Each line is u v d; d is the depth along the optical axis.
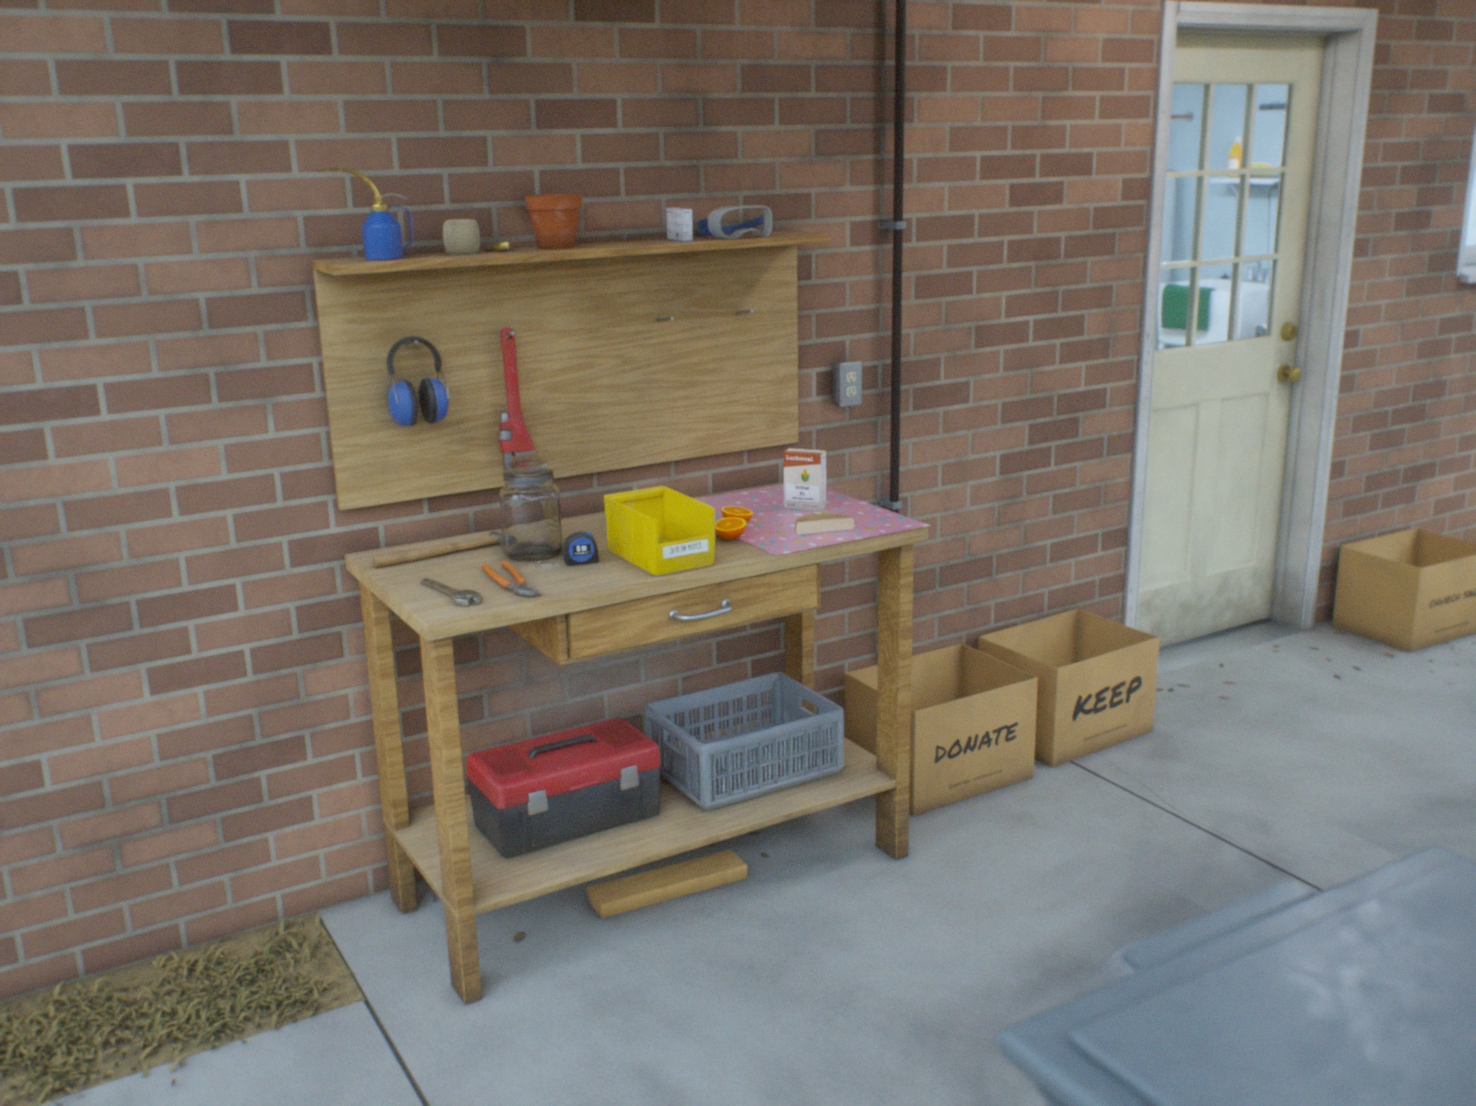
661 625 2.933
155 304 2.799
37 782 2.900
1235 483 4.798
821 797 3.328
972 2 3.631
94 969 3.055
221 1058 2.773
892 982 2.977
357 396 3.029
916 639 4.058
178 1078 2.716
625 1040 2.804
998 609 4.198
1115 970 3.004
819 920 3.215
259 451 2.972
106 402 2.795
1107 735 4.059
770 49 3.365
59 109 2.632
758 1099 2.626
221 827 3.125
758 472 3.637
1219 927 1.339
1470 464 5.285
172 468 2.890
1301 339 4.760
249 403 2.938
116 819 3.002
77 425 2.778
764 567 3.019
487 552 3.091
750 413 3.556
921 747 3.647
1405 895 1.349
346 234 2.957
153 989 2.971
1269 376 4.753
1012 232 3.881
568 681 3.494
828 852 3.516
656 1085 2.670
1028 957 3.057
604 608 2.853
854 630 3.930
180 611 2.967
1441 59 4.641
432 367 3.100
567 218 3.057
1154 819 3.651
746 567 2.994
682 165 3.318
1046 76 3.812
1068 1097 1.116
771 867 3.450
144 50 2.682
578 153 3.179
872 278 3.676
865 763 3.502
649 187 3.288
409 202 3.009
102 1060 2.767
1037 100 3.816
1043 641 4.285
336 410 3.013
